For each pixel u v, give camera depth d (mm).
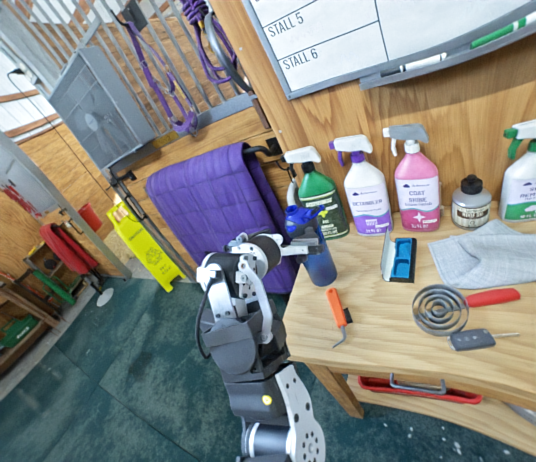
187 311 2074
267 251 348
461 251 499
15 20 1015
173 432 1261
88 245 2772
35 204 2720
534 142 395
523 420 659
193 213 1207
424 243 572
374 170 567
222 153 972
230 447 1089
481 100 429
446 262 501
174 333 1929
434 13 367
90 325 2577
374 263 605
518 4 338
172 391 1494
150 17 4108
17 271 3029
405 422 884
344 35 440
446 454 779
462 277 438
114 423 1457
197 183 1071
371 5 389
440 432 820
